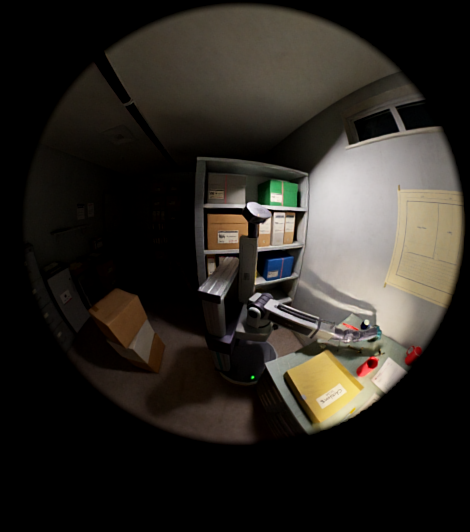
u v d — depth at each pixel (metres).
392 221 0.394
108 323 0.321
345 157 0.698
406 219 0.290
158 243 3.000
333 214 0.899
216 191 0.961
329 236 0.943
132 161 1.855
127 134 0.943
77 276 0.579
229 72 0.471
